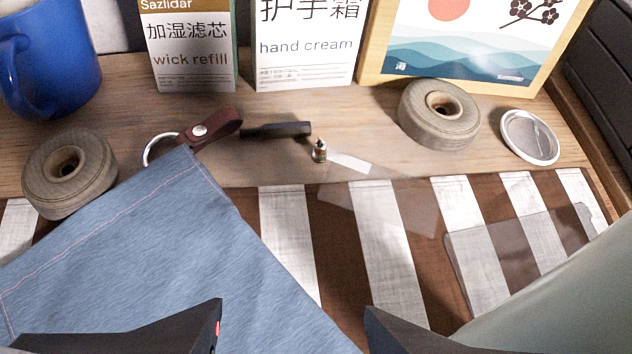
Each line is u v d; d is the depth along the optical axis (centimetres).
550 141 28.7
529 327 9.9
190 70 26.4
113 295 18.3
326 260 21.2
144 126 25.8
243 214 22.4
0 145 23.6
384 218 23.2
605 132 29.7
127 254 19.7
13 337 16.0
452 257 21.9
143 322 17.7
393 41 26.6
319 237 22.0
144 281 18.9
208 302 11.4
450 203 24.3
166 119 26.3
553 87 34.5
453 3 24.0
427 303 20.2
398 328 10.0
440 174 25.8
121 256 19.6
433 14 24.7
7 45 17.5
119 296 18.3
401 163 26.0
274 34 24.7
